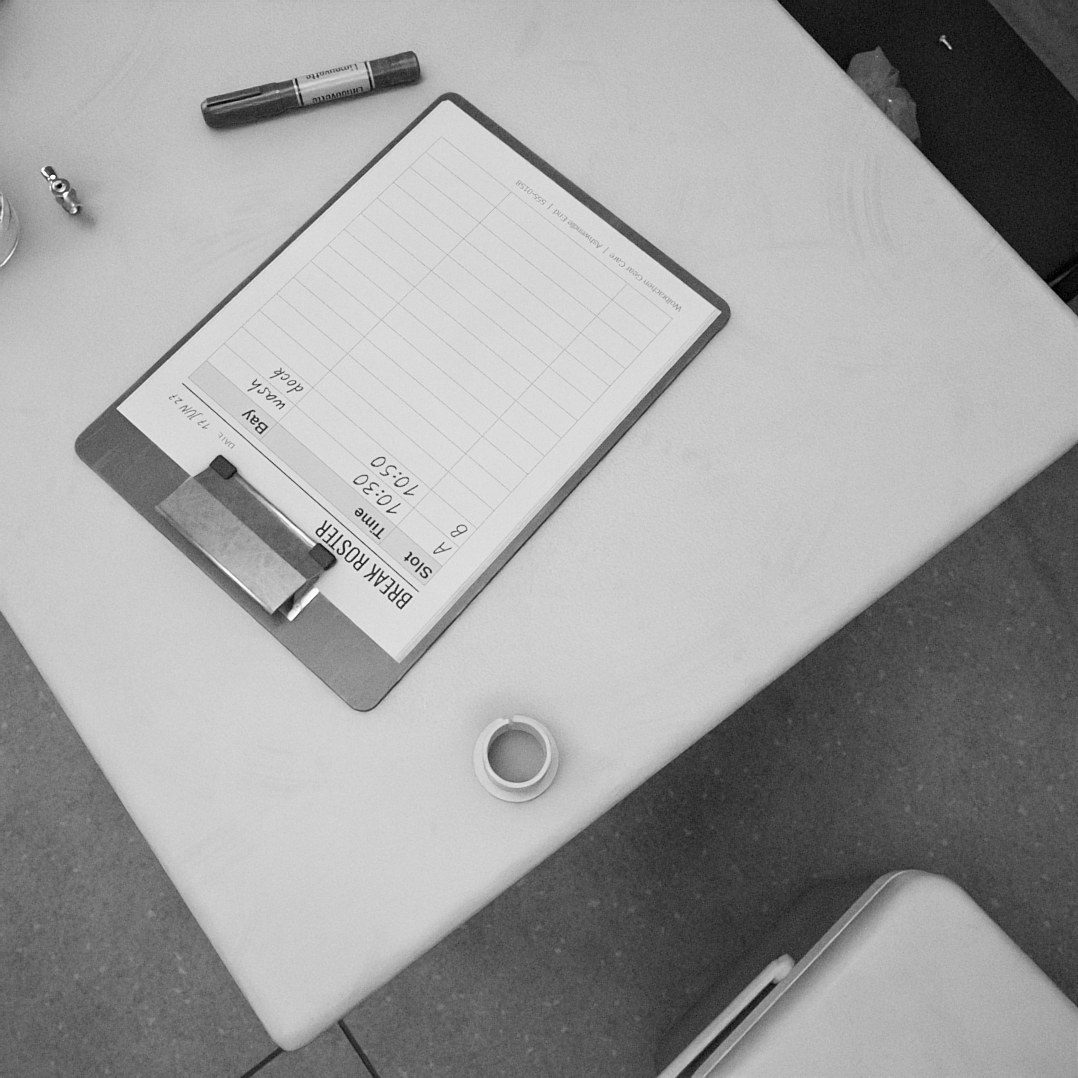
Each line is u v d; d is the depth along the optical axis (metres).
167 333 0.691
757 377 0.691
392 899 0.603
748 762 1.360
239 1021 1.270
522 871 0.613
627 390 0.682
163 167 0.723
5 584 0.646
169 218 0.713
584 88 0.745
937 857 1.334
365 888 0.605
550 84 0.746
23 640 0.641
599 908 1.311
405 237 0.707
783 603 0.652
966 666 1.398
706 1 0.766
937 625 1.412
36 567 0.649
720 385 0.689
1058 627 1.414
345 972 0.593
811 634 0.649
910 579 1.427
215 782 0.618
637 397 0.681
